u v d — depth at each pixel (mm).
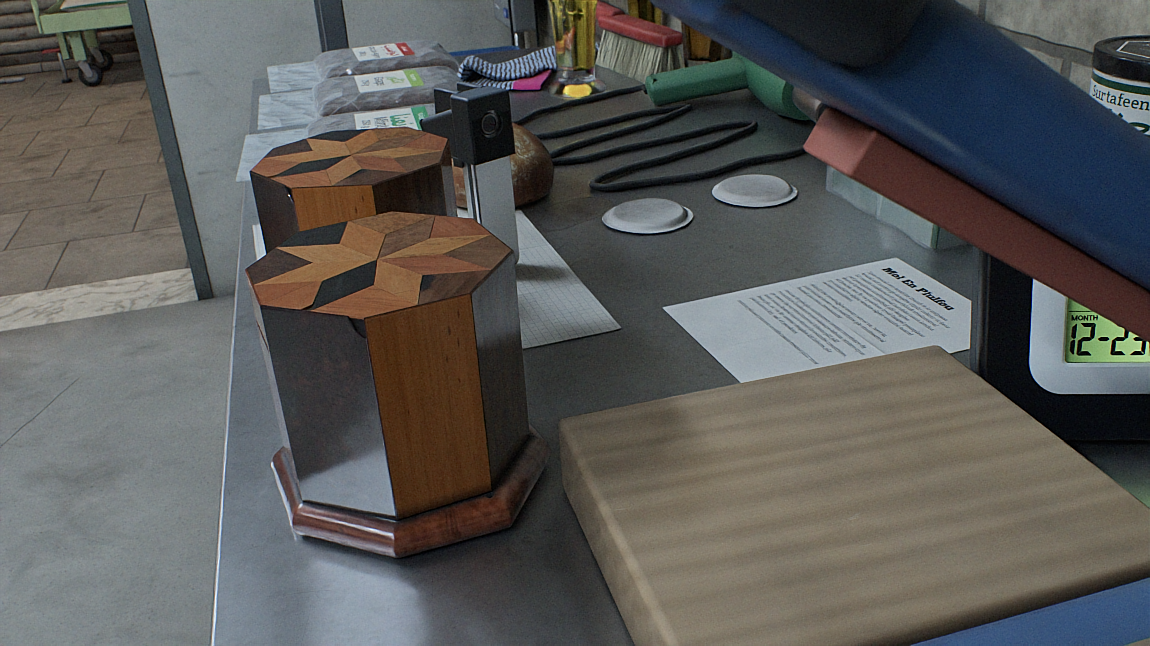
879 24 147
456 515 432
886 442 421
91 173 3848
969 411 439
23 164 4020
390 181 534
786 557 360
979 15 823
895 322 601
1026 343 466
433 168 552
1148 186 183
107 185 3698
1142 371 459
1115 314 206
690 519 382
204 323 2585
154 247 3095
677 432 436
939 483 393
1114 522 366
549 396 547
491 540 439
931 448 415
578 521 448
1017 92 166
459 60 1344
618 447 428
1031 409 470
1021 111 168
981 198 184
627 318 626
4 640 1572
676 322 618
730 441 428
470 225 467
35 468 2014
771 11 145
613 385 553
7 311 2721
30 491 1942
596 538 410
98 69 5249
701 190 831
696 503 391
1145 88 527
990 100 166
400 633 391
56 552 1767
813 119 912
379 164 557
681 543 370
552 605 400
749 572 354
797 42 152
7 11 5593
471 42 2626
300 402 416
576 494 437
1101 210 182
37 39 5705
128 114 4674
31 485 1960
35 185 3752
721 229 751
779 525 376
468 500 439
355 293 405
